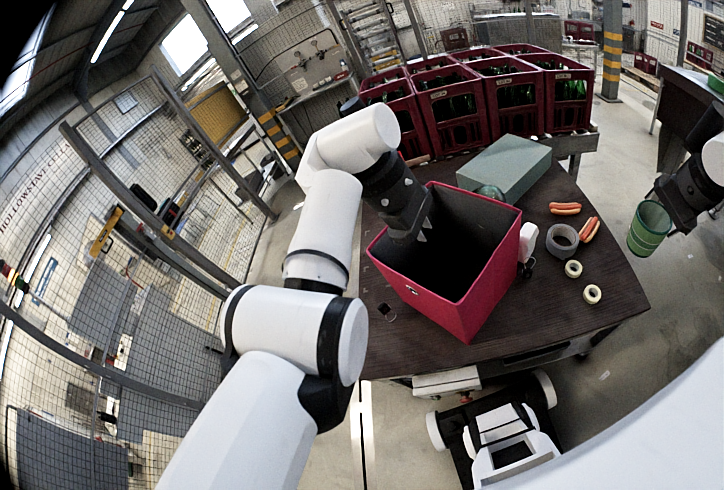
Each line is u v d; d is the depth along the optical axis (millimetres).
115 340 757
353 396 1344
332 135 281
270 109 2250
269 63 1947
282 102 2207
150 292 1138
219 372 1590
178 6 1770
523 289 714
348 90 2461
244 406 129
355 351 200
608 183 1548
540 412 887
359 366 217
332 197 250
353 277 1803
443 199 687
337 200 252
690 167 198
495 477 335
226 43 1402
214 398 130
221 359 172
